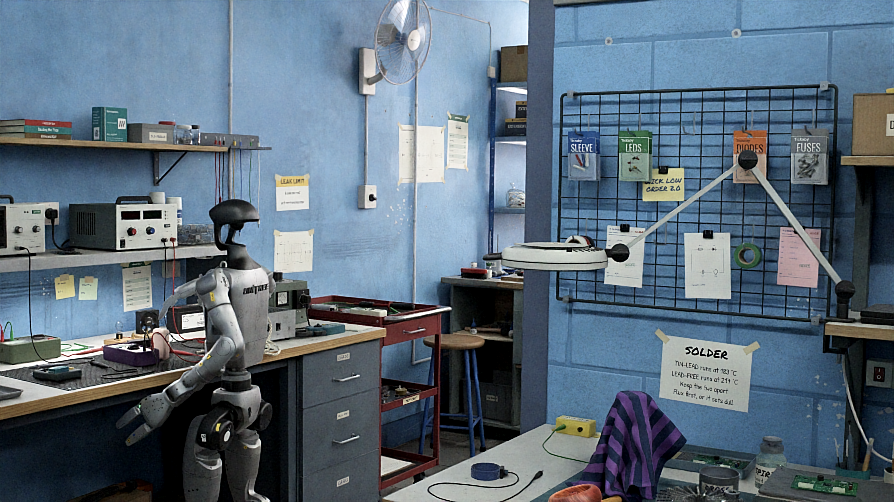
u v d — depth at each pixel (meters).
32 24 3.066
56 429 3.219
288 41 4.105
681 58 2.169
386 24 4.449
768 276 2.088
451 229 5.290
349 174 4.506
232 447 2.895
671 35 2.180
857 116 1.817
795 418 2.070
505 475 1.963
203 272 3.621
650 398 1.827
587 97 2.300
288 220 4.163
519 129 5.549
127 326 3.456
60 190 3.190
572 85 2.319
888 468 1.792
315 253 4.327
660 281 2.224
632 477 1.755
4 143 2.825
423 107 5.000
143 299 3.510
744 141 2.061
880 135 1.797
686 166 2.177
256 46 3.943
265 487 3.369
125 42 3.384
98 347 3.116
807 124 2.027
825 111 2.006
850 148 1.981
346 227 4.507
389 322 3.762
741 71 2.097
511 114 5.802
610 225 2.255
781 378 2.082
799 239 2.020
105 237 3.082
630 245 1.853
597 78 2.283
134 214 3.101
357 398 3.523
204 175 3.738
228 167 3.829
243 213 2.708
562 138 2.342
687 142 2.172
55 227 3.181
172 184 3.603
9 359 2.793
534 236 2.407
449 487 1.881
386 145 4.742
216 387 3.477
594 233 2.309
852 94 1.973
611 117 2.269
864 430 1.992
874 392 1.978
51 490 3.210
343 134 4.454
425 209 5.063
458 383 5.245
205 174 3.742
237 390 2.753
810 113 2.022
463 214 5.389
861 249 1.932
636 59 2.228
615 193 2.274
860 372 1.944
